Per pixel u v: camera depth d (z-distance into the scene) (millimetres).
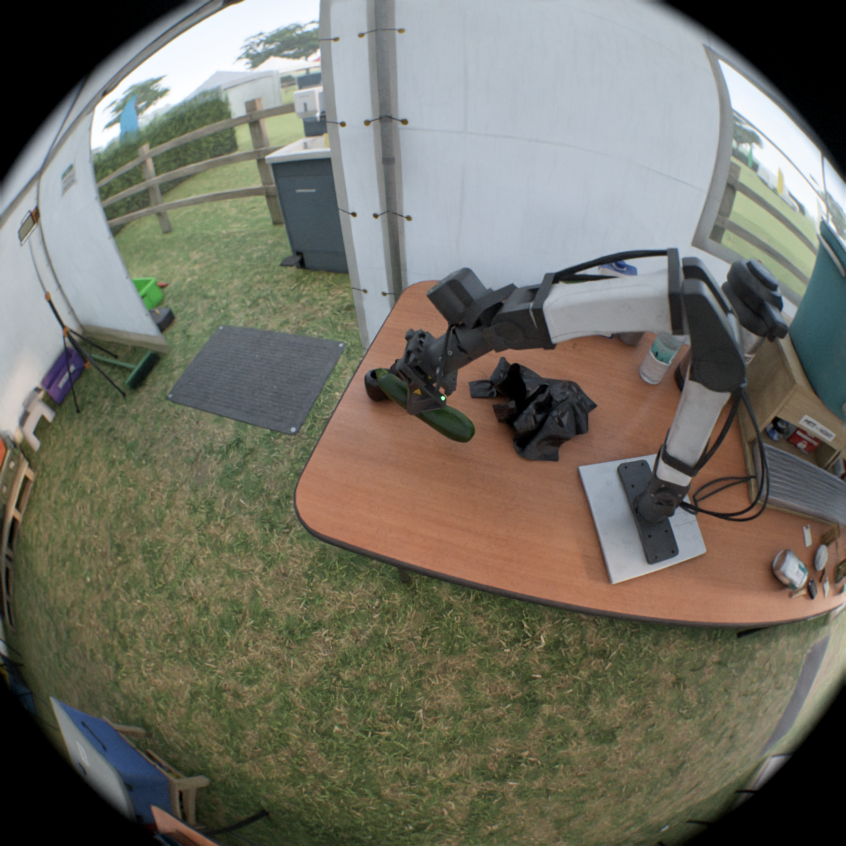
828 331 375
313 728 941
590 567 567
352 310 2072
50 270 1533
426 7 380
